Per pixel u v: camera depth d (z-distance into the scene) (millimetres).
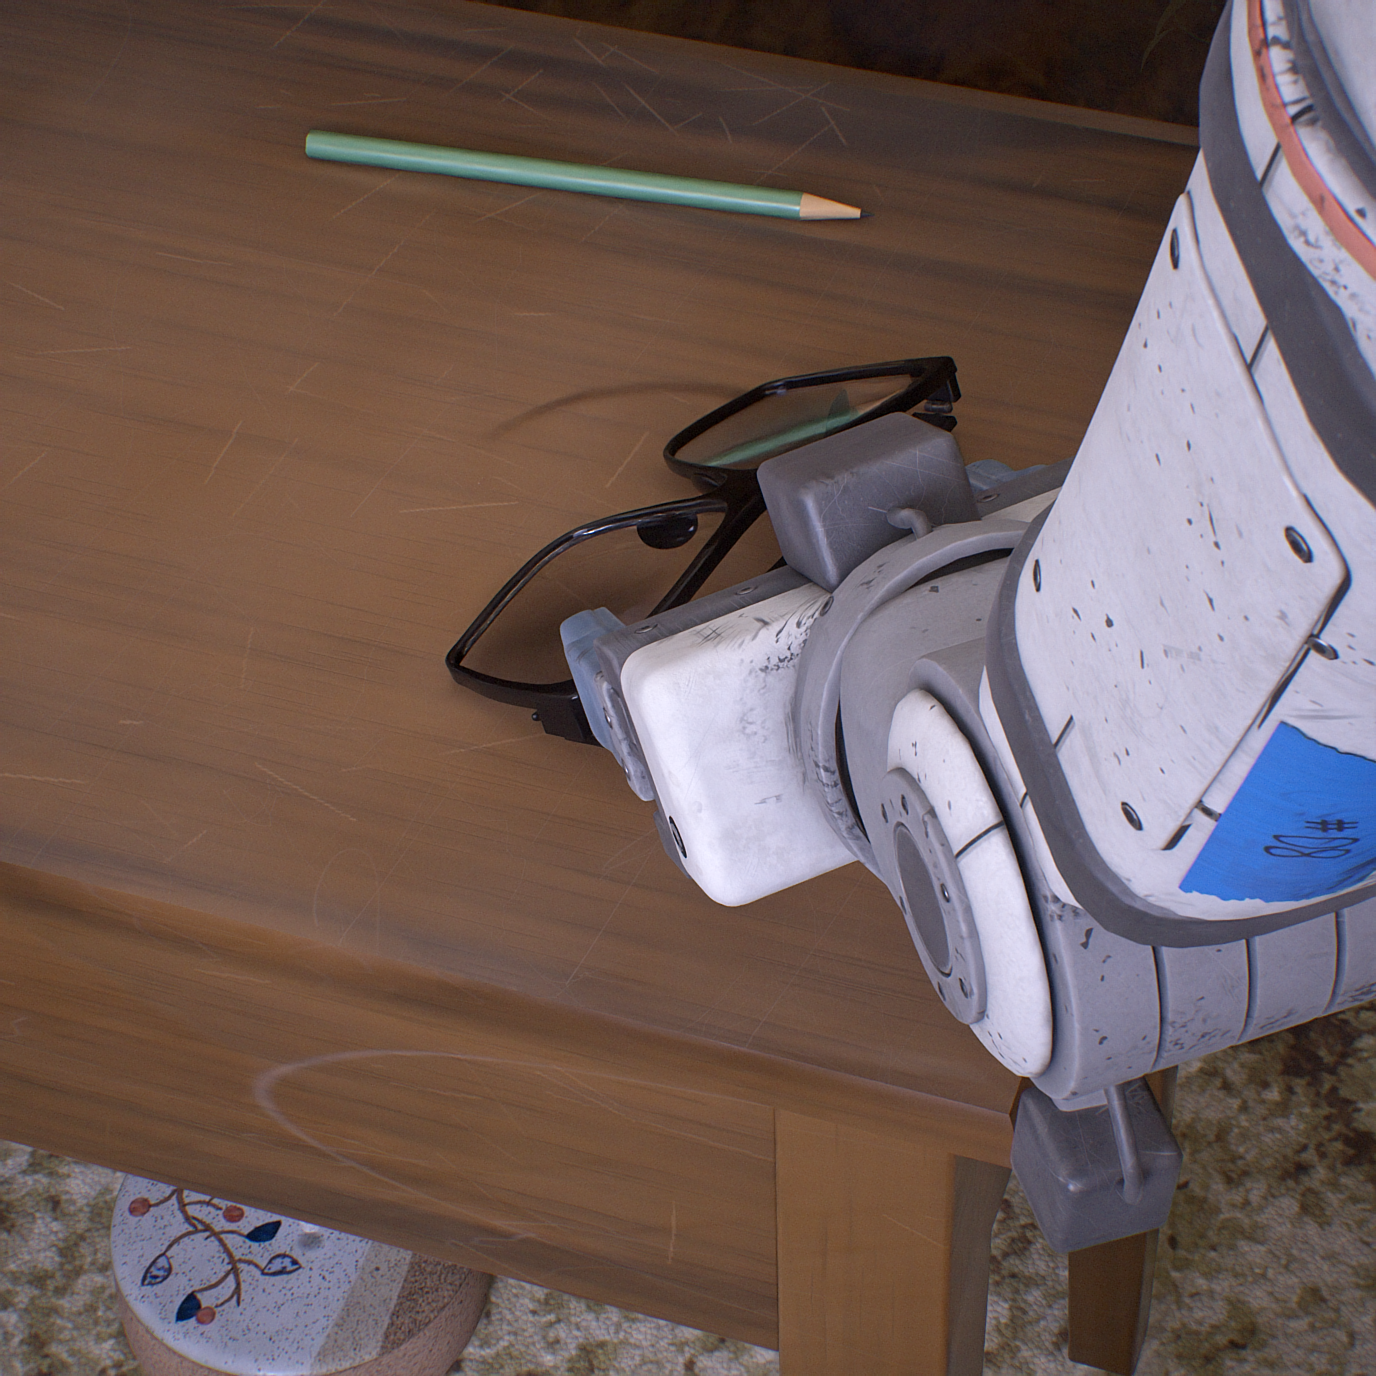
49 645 809
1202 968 492
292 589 820
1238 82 297
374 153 935
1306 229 290
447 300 897
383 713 789
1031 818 477
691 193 918
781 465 637
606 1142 785
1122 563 401
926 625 566
